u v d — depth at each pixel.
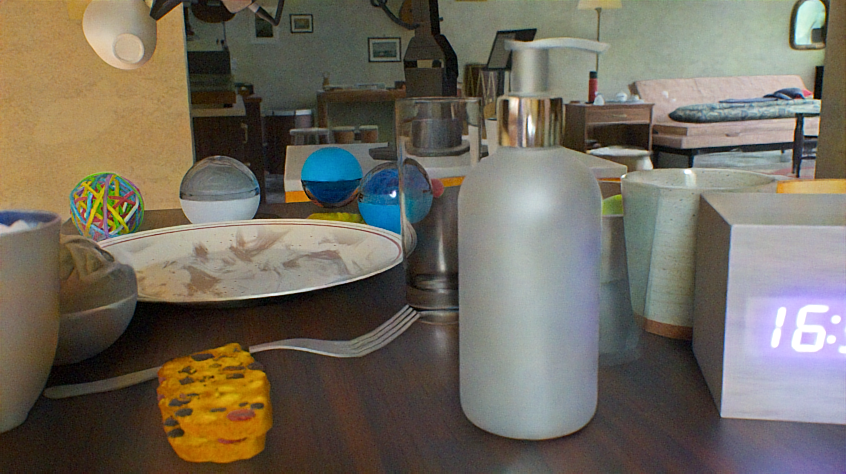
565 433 0.348
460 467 0.328
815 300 0.351
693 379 0.413
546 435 0.344
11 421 0.370
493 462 0.331
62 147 2.165
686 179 0.519
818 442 0.344
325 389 0.409
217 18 6.753
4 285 0.341
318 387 0.412
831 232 0.344
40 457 0.345
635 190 0.466
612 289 0.576
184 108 2.213
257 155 5.419
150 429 0.368
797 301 0.353
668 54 7.910
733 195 0.425
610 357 0.445
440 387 0.408
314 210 0.914
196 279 0.602
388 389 0.407
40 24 2.096
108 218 0.730
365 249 0.660
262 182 5.461
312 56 7.169
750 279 0.354
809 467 0.324
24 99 2.122
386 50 7.295
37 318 0.358
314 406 0.389
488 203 0.330
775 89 7.659
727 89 7.489
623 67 7.834
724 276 0.365
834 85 2.746
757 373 0.362
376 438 0.354
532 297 0.330
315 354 0.458
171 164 2.234
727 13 7.960
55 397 0.406
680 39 7.906
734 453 0.336
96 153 2.186
